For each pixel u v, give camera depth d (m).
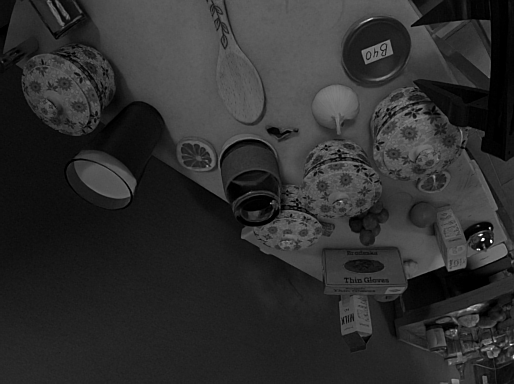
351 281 0.682
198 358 0.576
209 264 0.729
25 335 0.375
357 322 0.760
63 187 0.553
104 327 0.480
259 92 0.349
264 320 0.760
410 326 1.212
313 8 0.279
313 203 0.381
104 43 0.324
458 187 0.551
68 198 0.551
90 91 0.288
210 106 0.384
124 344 0.489
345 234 0.710
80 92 0.283
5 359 0.323
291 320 0.830
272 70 0.338
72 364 0.406
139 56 0.336
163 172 0.773
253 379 0.638
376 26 0.275
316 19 0.288
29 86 0.277
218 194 0.520
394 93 0.314
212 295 0.687
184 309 0.616
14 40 0.315
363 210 0.392
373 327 1.137
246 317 0.724
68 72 0.270
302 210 0.421
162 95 0.376
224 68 0.331
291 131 0.394
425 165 0.286
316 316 0.919
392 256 0.715
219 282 0.722
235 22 0.298
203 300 0.662
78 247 0.520
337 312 1.012
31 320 0.395
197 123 0.407
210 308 0.664
